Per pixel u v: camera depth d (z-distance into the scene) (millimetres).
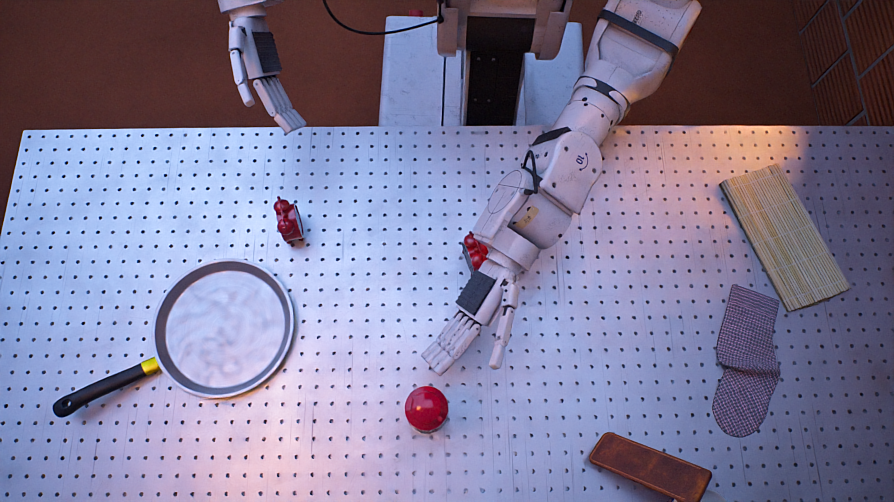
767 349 992
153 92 1974
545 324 1003
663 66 928
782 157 1102
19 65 1997
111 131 1095
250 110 1959
